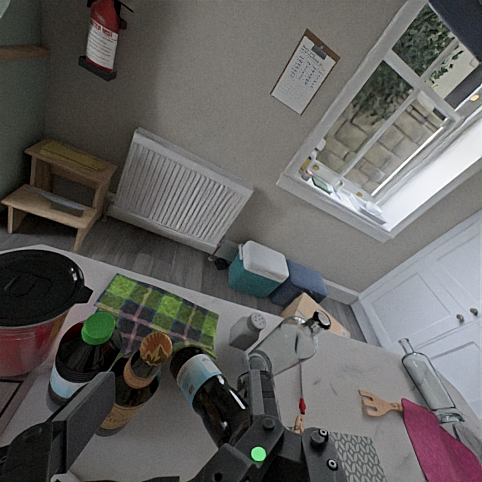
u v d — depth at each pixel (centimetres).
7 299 26.2
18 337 26.9
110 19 107.2
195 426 41.4
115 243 168.8
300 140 154.8
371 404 64.2
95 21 106.9
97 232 167.3
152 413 39.6
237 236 203.8
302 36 120.9
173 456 37.4
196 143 153.3
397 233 206.0
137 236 183.3
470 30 131.6
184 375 39.2
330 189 193.5
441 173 184.5
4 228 137.9
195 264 194.6
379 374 75.4
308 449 9.0
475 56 138.6
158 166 148.8
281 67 129.5
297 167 165.3
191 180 154.9
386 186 212.5
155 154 144.1
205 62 126.7
